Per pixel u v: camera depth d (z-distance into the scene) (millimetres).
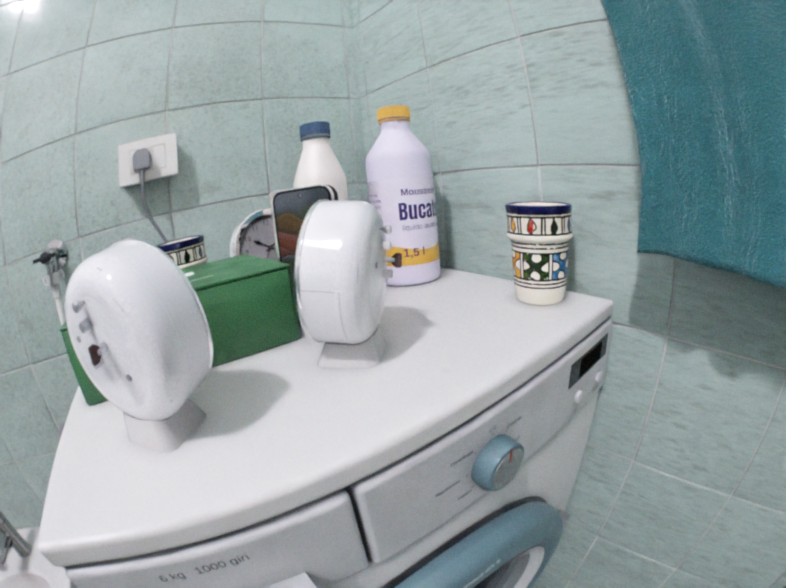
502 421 269
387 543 220
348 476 190
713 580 215
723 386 270
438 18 490
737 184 176
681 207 234
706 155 190
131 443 193
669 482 337
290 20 597
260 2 543
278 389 274
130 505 134
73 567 87
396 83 632
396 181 493
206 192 599
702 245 218
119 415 227
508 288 479
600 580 437
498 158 501
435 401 241
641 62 211
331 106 708
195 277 348
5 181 312
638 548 372
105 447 182
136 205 520
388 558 235
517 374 271
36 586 226
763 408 211
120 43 395
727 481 247
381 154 490
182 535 133
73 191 430
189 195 580
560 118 395
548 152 428
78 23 306
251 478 173
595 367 381
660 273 337
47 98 329
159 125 510
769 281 154
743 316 241
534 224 367
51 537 84
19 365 383
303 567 180
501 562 274
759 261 164
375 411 236
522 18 371
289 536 170
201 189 592
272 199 377
